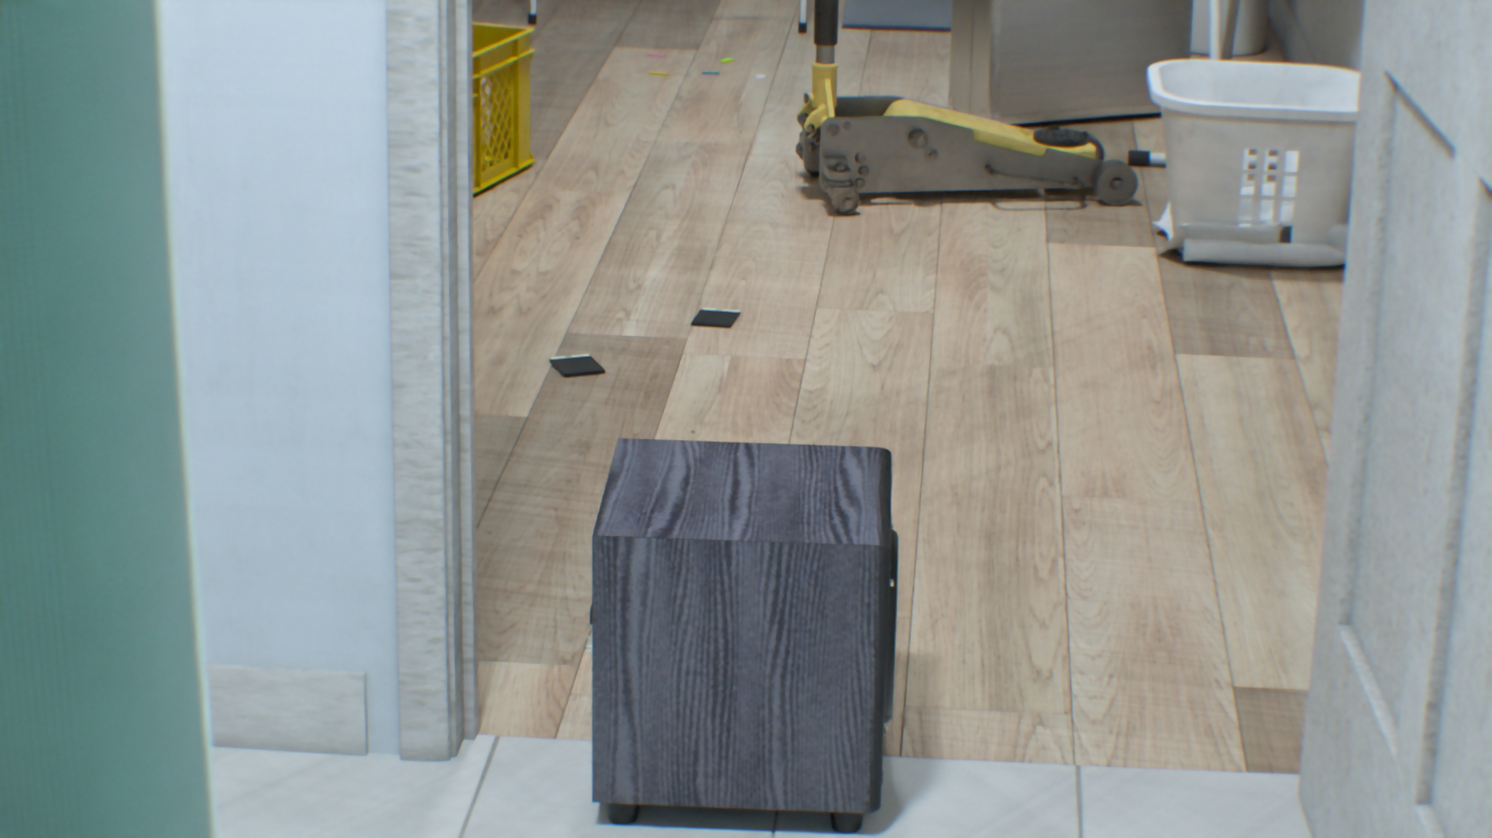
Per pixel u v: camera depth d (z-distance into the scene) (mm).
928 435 4087
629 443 3100
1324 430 4139
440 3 2844
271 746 3111
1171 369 4383
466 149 2936
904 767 3104
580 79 6138
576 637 3413
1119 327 4575
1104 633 3447
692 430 4090
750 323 4558
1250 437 4103
